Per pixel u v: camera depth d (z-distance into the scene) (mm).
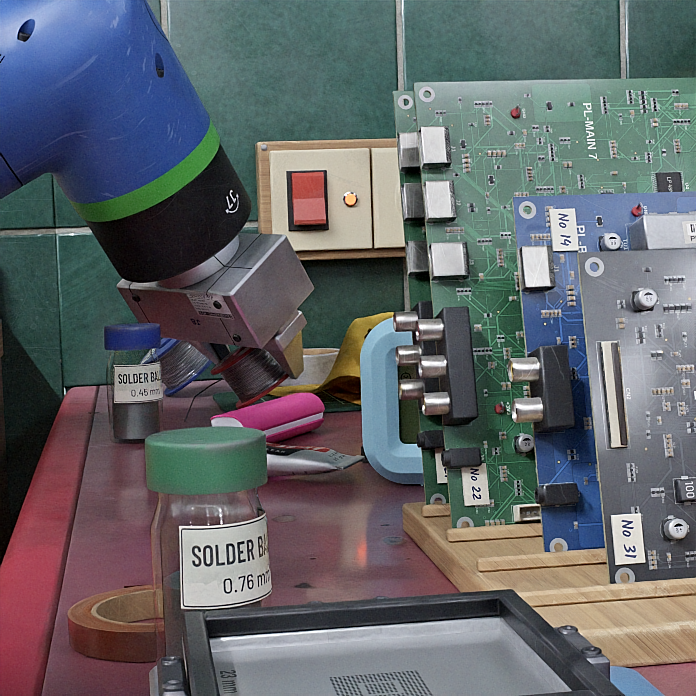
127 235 883
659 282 464
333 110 1216
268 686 340
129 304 978
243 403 985
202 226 887
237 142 1206
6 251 1189
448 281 548
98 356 1203
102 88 826
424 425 581
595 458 497
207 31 1195
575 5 1240
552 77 1242
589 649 334
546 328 503
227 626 369
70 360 1200
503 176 559
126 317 1204
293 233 1185
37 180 1188
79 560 568
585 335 458
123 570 549
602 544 492
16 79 810
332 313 1230
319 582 521
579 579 466
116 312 1202
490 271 551
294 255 933
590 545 492
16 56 810
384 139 1198
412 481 702
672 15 1254
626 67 1252
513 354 545
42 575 546
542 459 494
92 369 1203
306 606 374
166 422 963
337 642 373
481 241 553
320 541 588
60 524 639
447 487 578
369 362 696
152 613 479
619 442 451
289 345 951
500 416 540
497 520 532
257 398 973
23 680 418
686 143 573
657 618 419
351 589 510
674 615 421
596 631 409
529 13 1234
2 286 1191
